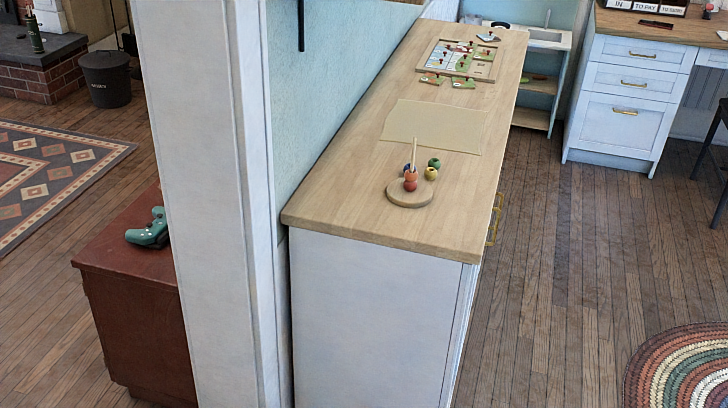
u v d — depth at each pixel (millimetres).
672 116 3041
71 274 2485
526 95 3757
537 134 3620
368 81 1891
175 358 1803
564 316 2400
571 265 2654
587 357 2234
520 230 2845
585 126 3197
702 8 3182
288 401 1693
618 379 2157
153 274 1641
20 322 2264
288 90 1260
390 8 1987
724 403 2085
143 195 1937
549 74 3651
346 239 1331
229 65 982
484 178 1490
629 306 2460
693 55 2867
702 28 2939
